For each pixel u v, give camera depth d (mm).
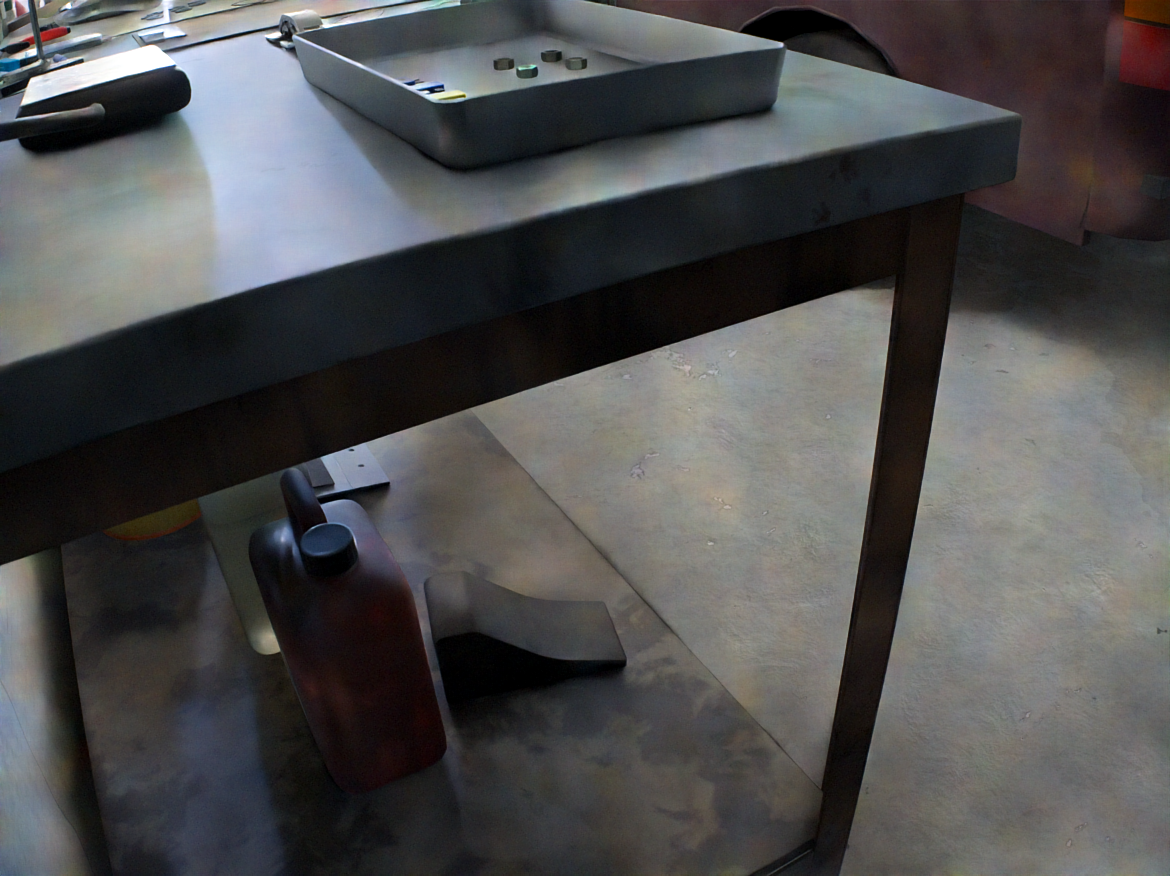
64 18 1232
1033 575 1404
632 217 401
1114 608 1329
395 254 356
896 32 1842
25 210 452
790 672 1280
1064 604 1346
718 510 1587
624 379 1964
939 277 550
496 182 417
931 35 1776
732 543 1515
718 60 466
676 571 1466
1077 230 1700
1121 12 1429
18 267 379
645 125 467
